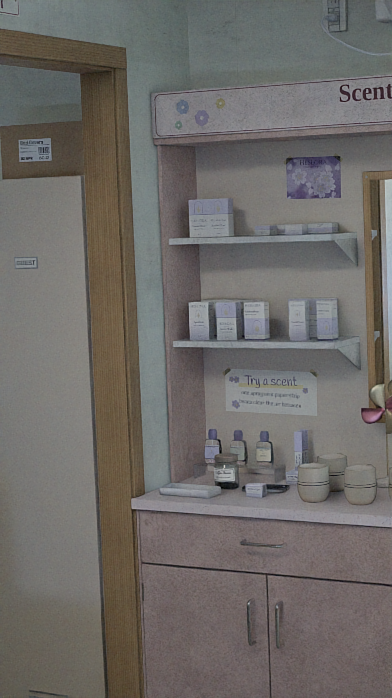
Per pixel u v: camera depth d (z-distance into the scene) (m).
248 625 3.911
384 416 4.152
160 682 4.105
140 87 4.090
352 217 4.144
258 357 4.330
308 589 3.857
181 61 4.304
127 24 4.020
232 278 4.341
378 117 3.824
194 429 4.371
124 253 4.002
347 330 4.189
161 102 4.117
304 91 3.912
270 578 3.906
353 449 4.221
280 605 3.901
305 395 4.272
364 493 3.843
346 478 3.864
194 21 4.326
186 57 4.332
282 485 4.127
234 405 4.385
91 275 4.048
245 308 4.163
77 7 3.790
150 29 4.136
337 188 4.154
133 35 4.051
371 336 4.144
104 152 3.985
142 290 4.115
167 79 4.229
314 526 3.829
